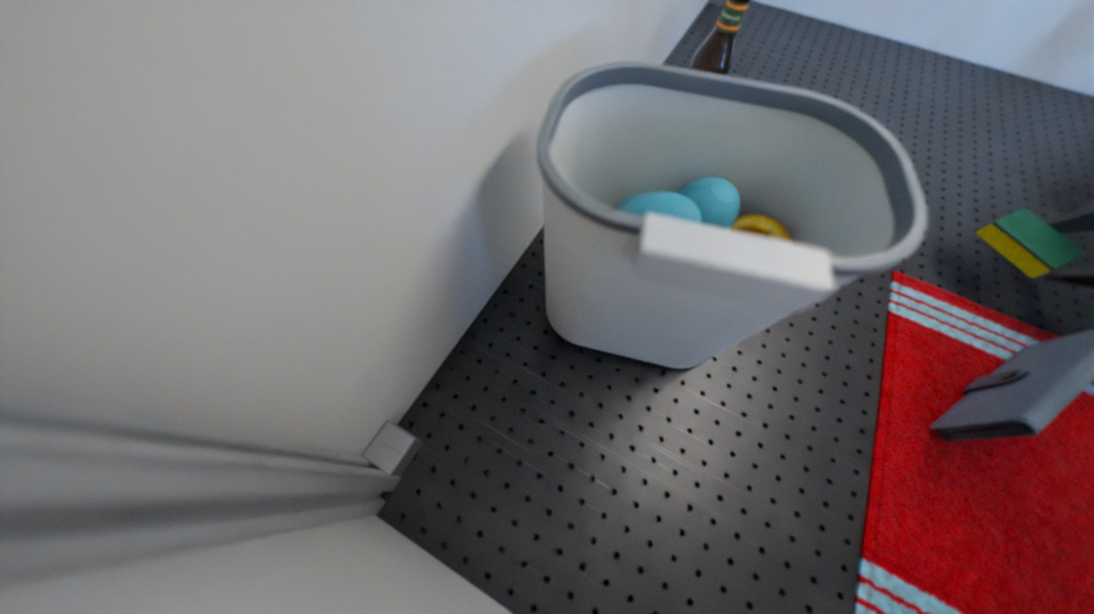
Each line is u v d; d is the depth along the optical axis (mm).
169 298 142
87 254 115
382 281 256
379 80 179
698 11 831
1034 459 402
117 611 115
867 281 510
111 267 122
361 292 242
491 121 285
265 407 213
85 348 126
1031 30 724
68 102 98
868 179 264
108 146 108
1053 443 410
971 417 379
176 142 122
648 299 286
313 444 274
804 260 181
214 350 168
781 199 335
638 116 316
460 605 275
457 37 212
